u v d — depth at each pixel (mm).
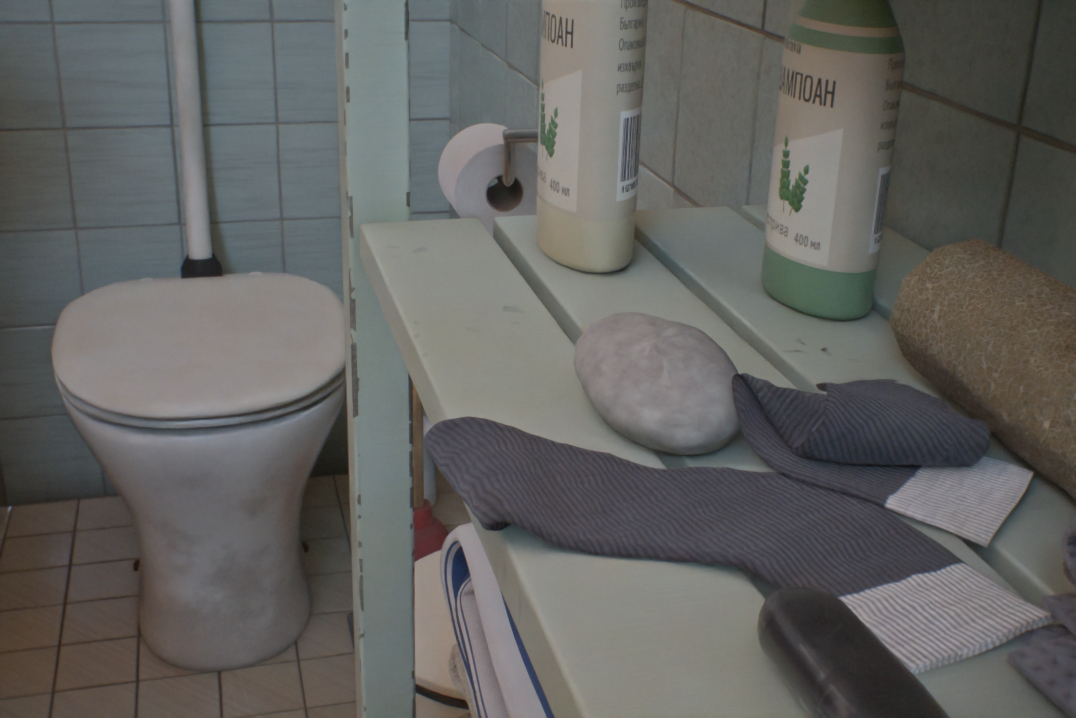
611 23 597
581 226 637
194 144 1888
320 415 1535
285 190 2005
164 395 1431
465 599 744
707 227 730
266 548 1647
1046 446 424
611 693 335
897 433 443
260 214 2009
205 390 1445
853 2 552
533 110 1526
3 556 1936
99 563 1926
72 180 1915
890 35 550
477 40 1803
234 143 1958
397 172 714
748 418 457
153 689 1654
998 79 642
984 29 651
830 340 573
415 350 552
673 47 1070
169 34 1875
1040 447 429
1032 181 622
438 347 551
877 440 441
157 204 1961
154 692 1648
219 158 1960
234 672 1692
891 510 430
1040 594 390
